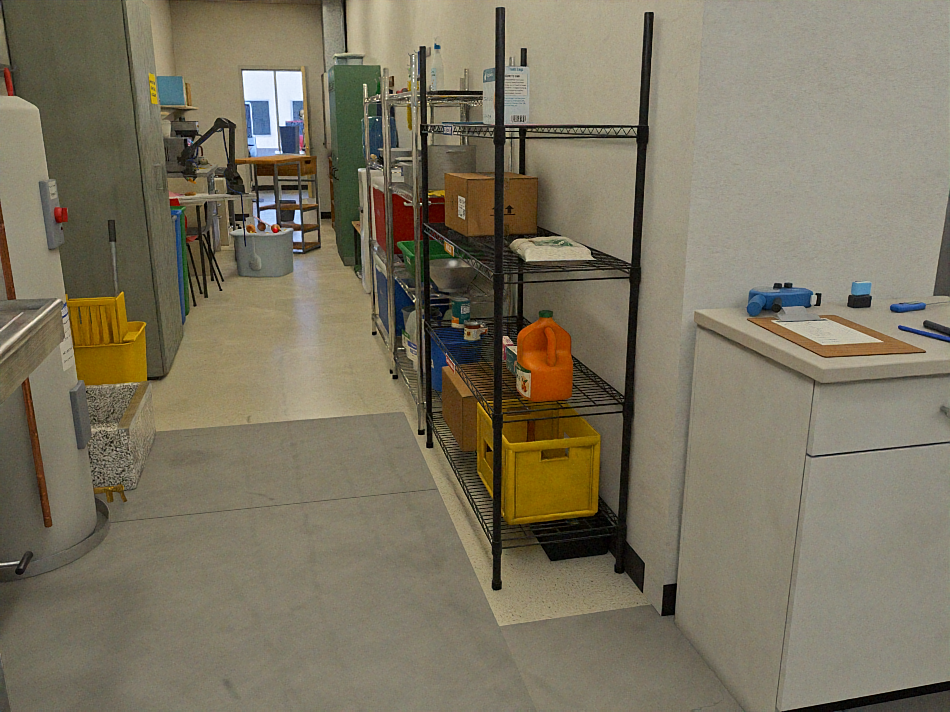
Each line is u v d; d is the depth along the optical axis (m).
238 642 2.214
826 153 2.060
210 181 7.705
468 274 3.596
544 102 3.037
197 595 2.433
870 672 1.839
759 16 1.923
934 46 2.050
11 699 1.996
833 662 1.804
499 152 2.107
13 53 3.879
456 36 4.387
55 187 2.516
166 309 4.580
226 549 2.693
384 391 4.259
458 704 1.979
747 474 1.872
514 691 2.024
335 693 2.017
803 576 1.718
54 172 4.057
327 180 11.546
